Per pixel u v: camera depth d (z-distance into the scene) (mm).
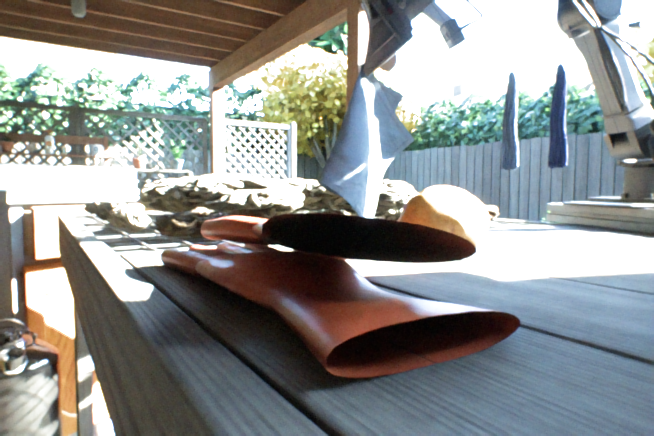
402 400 151
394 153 829
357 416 140
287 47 3990
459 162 7002
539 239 647
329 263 292
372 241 338
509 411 144
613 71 753
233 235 359
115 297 299
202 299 288
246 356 192
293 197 872
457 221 468
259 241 343
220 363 182
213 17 3945
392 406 147
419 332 221
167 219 621
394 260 232
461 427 134
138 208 1602
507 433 131
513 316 208
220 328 228
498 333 209
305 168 9436
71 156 4776
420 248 257
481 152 6649
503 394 156
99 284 374
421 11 736
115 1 3891
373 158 785
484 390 159
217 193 803
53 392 1176
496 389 160
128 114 5192
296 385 162
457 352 195
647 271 394
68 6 3709
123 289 315
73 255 669
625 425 136
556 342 209
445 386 162
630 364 183
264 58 4329
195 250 418
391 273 380
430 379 168
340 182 718
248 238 349
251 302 281
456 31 732
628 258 469
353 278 276
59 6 3704
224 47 4835
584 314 257
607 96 826
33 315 1373
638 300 290
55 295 1438
